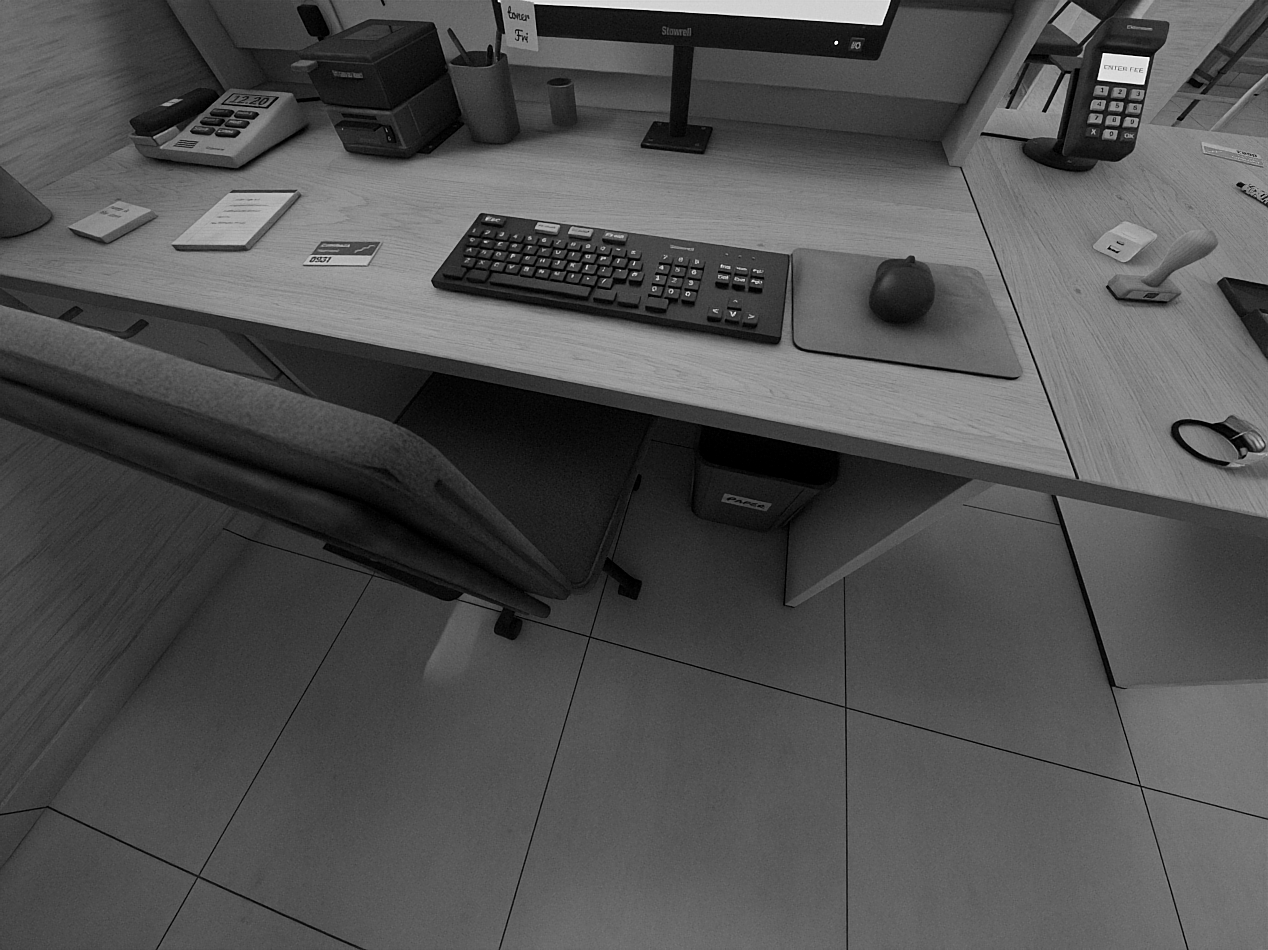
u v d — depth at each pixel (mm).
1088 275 489
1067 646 942
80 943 692
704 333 436
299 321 450
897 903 720
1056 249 518
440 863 752
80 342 208
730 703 887
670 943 696
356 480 189
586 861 753
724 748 845
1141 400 385
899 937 697
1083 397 387
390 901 724
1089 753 833
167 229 555
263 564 1055
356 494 213
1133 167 642
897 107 670
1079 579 1020
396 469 179
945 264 494
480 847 764
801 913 714
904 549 1069
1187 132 718
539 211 570
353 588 1022
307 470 197
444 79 688
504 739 854
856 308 450
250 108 680
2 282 523
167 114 653
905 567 1044
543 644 952
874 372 405
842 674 916
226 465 192
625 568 1047
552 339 432
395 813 790
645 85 730
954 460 358
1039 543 1075
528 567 360
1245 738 841
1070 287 477
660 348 424
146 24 711
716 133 707
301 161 661
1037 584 1018
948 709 878
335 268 502
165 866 747
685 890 732
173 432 223
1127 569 916
